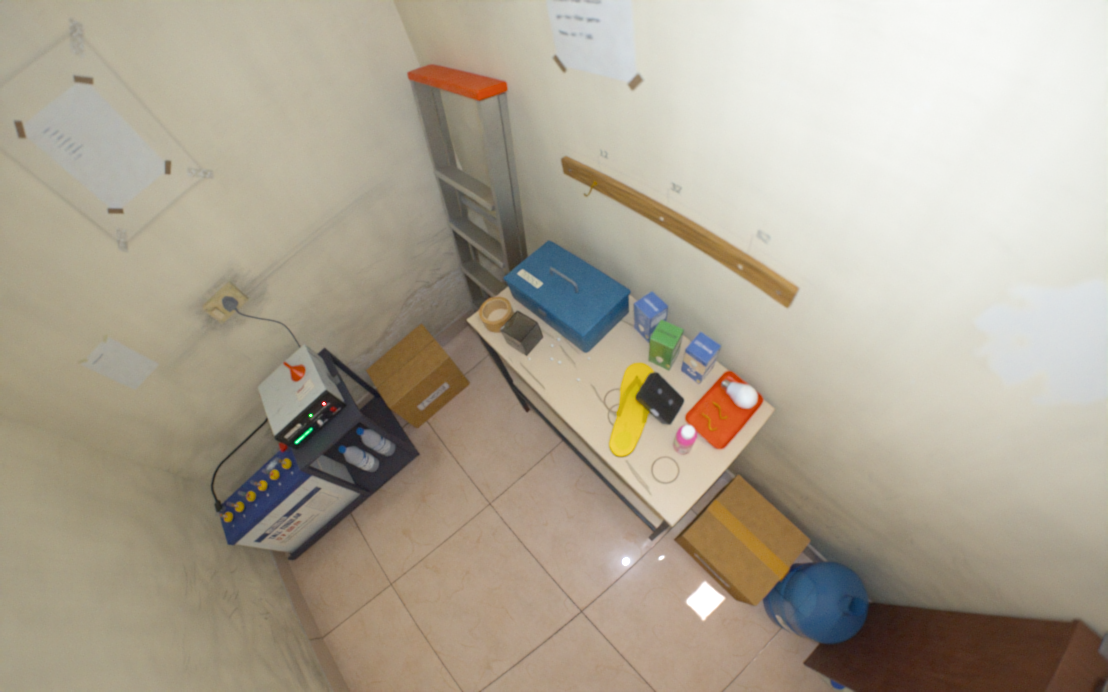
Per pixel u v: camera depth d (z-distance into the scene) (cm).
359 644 148.3
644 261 101.8
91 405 104.0
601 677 127.1
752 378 95.3
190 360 124.0
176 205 94.0
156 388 119.3
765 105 46.2
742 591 111.7
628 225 96.2
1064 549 40.3
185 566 116.6
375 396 198.9
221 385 139.2
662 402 94.0
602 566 149.1
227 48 79.4
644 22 50.6
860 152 39.8
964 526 57.8
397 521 175.1
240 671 104.0
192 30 71.8
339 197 130.2
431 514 173.9
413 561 164.3
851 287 54.0
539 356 114.1
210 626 107.5
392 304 178.5
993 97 25.0
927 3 24.5
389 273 166.8
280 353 151.6
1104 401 28.7
